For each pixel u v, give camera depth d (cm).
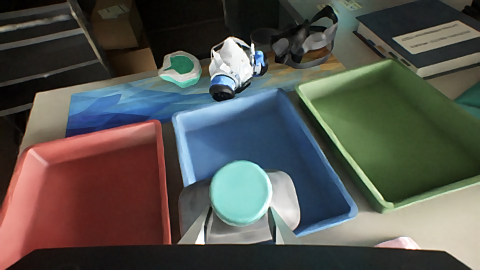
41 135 76.1
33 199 62.1
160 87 86.1
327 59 81.8
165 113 78.5
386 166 62.6
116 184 64.1
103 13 219.1
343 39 96.4
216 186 17.1
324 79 74.8
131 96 84.2
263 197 16.9
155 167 66.4
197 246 9.0
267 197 16.8
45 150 66.4
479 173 60.5
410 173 61.2
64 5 180.6
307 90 75.4
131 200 61.2
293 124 68.1
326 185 58.0
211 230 20.2
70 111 81.4
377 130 69.3
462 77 79.9
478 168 61.2
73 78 195.8
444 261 8.5
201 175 64.1
